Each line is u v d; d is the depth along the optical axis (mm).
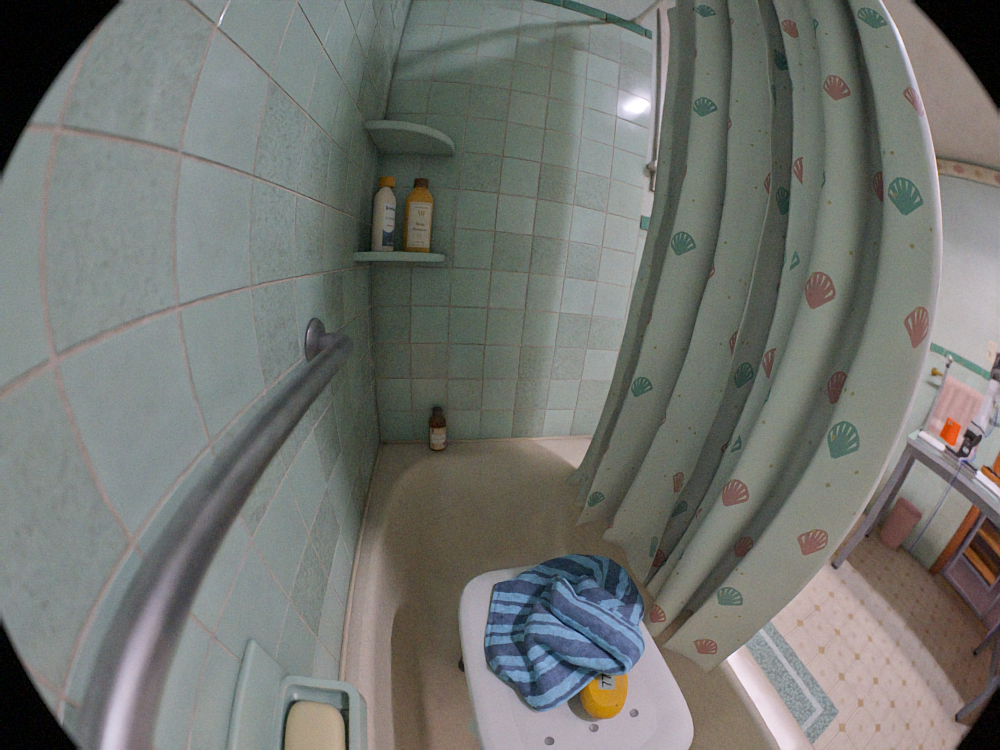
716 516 435
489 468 1004
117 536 73
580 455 1058
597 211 846
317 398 443
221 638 138
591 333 1012
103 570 55
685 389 597
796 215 317
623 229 885
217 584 158
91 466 64
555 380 1055
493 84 621
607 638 330
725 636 410
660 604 513
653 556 627
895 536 896
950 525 585
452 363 952
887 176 146
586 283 937
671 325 610
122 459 89
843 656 520
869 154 183
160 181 87
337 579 453
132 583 54
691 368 580
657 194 653
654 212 673
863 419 243
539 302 932
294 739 130
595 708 271
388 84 540
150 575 63
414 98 599
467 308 893
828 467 283
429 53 537
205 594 140
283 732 138
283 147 225
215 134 119
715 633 425
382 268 790
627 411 699
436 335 906
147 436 113
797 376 325
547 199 805
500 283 884
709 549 445
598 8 517
